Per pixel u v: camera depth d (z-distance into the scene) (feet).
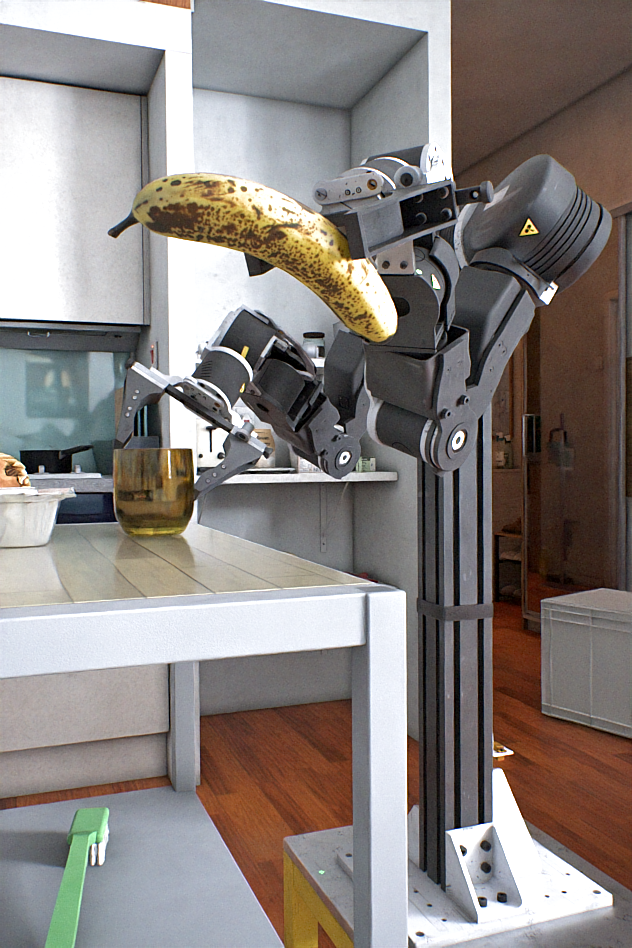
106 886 2.603
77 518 7.716
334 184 1.792
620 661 9.245
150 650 1.408
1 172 8.213
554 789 7.814
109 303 8.594
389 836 1.562
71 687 7.720
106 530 2.898
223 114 10.079
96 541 2.518
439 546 2.967
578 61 14.759
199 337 10.030
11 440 9.297
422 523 3.087
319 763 8.528
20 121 8.264
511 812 3.058
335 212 1.804
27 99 8.283
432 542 3.014
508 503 18.064
